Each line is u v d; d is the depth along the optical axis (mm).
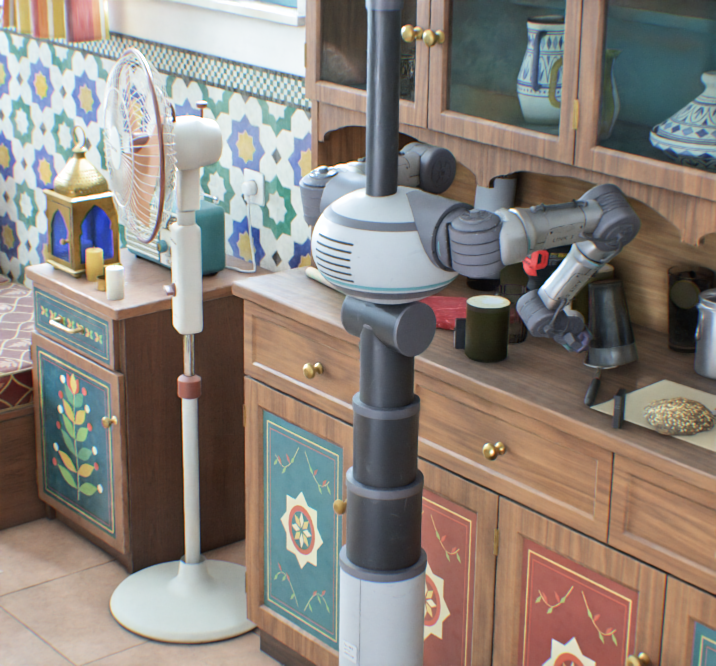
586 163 2900
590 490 2847
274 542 3652
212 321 4129
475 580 3127
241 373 4230
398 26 2617
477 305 3051
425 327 2763
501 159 3095
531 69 3130
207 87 4310
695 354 3126
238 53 4179
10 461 4379
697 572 2684
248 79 4162
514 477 2992
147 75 3484
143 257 4295
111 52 4643
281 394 3508
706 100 2841
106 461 4122
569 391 2934
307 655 3625
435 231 2626
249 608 3774
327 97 3428
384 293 2674
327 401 3384
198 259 3739
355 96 3357
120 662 3779
